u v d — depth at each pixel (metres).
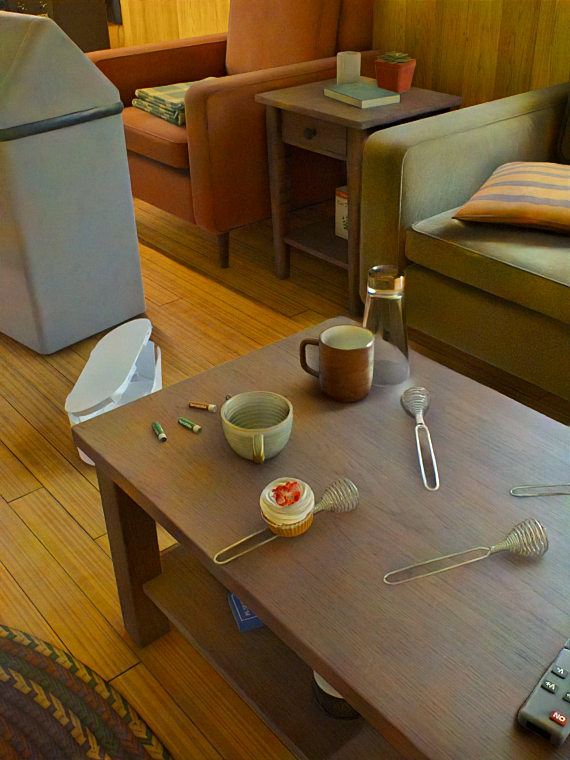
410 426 1.207
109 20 4.369
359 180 2.226
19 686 1.342
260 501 0.989
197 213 2.652
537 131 2.168
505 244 1.802
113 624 1.459
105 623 1.460
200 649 1.240
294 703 1.146
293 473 1.118
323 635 0.878
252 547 0.985
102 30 3.978
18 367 2.240
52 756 1.233
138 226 3.135
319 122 2.288
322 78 2.663
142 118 2.815
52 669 1.370
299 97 2.363
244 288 2.640
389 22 2.924
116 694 1.326
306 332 1.463
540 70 2.534
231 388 1.308
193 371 2.203
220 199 2.589
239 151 2.557
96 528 1.675
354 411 1.244
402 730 0.779
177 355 2.279
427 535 1.008
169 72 3.076
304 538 1.008
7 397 2.110
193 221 2.732
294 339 1.442
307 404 1.263
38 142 2.025
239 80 2.498
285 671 1.193
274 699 1.153
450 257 1.859
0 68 1.972
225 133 2.498
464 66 2.744
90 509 1.726
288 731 1.109
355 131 2.171
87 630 1.447
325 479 1.105
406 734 0.775
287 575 0.955
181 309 2.522
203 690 1.336
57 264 2.187
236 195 2.619
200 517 1.045
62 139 2.072
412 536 1.007
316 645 0.867
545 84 2.537
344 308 2.503
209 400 1.279
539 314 1.793
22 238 2.089
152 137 2.689
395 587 0.935
